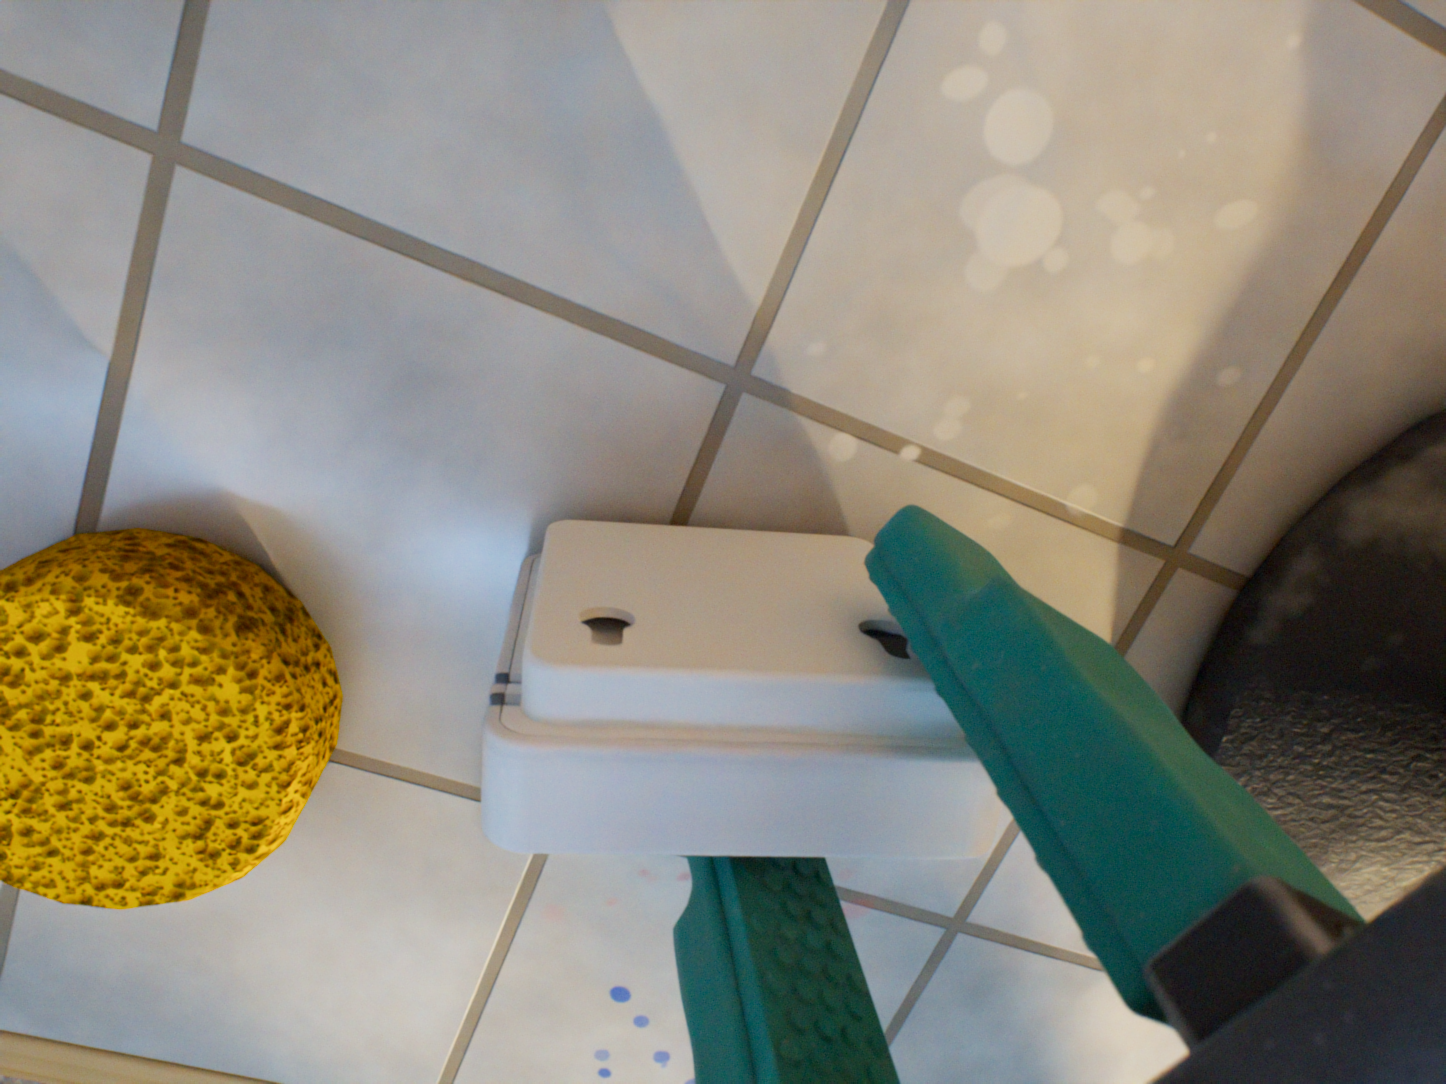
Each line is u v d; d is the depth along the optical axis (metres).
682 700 0.112
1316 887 0.073
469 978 0.205
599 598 0.130
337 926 0.196
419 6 0.139
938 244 0.160
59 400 0.153
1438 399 0.181
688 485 0.170
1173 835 0.071
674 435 0.167
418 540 0.169
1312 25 0.154
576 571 0.140
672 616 0.126
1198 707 0.192
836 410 0.168
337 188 0.147
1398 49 0.157
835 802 0.114
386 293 0.153
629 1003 0.213
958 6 0.147
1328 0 0.153
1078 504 0.180
